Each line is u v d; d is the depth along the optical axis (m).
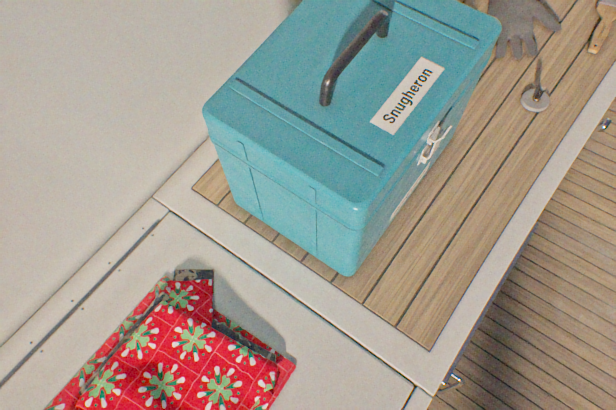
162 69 0.722
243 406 0.705
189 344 0.729
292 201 0.659
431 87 0.624
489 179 0.861
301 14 0.680
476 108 0.924
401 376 0.734
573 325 1.652
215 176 0.874
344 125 0.603
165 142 0.820
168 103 0.773
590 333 1.642
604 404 1.556
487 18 0.668
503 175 0.864
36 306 0.783
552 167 0.875
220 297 0.787
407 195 0.802
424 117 0.606
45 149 0.628
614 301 1.684
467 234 0.819
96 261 0.817
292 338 0.758
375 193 0.564
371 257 0.805
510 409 1.549
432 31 0.662
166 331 0.734
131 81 0.684
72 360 0.753
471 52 0.645
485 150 0.886
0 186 0.605
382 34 0.653
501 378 1.586
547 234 1.786
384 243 0.815
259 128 0.604
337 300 0.781
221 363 0.724
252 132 0.601
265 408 0.704
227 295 0.788
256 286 0.793
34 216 0.674
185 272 0.803
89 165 0.704
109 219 0.809
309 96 0.623
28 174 0.628
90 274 0.808
